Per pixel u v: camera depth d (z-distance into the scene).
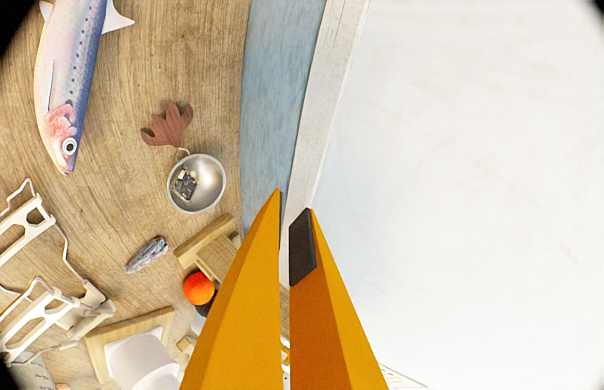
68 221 0.101
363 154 0.185
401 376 0.393
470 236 0.157
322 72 0.156
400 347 0.325
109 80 0.089
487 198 0.133
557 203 0.089
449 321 0.221
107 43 0.068
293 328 0.056
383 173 0.183
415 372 0.354
